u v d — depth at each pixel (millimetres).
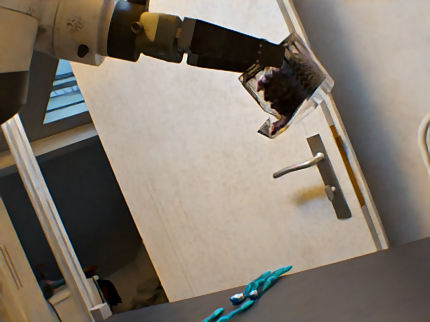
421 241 1238
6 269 2717
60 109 3537
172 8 1755
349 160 1563
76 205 4098
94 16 680
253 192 1759
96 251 4683
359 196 1556
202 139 1824
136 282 5286
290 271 1754
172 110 1868
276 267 1783
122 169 2092
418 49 1583
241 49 657
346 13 1662
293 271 1747
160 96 1883
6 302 2784
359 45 1665
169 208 1999
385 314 951
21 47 620
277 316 1172
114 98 2018
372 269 1205
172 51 672
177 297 2103
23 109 3163
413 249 1211
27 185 1765
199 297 1569
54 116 3458
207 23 647
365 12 1634
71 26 682
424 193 1666
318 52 1731
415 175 1668
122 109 2008
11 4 601
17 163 1766
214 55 669
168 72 1834
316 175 1608
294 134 1616
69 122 3548
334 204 1591
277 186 1699
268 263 1798
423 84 1599
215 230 1896
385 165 1707
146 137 1973
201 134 1821
